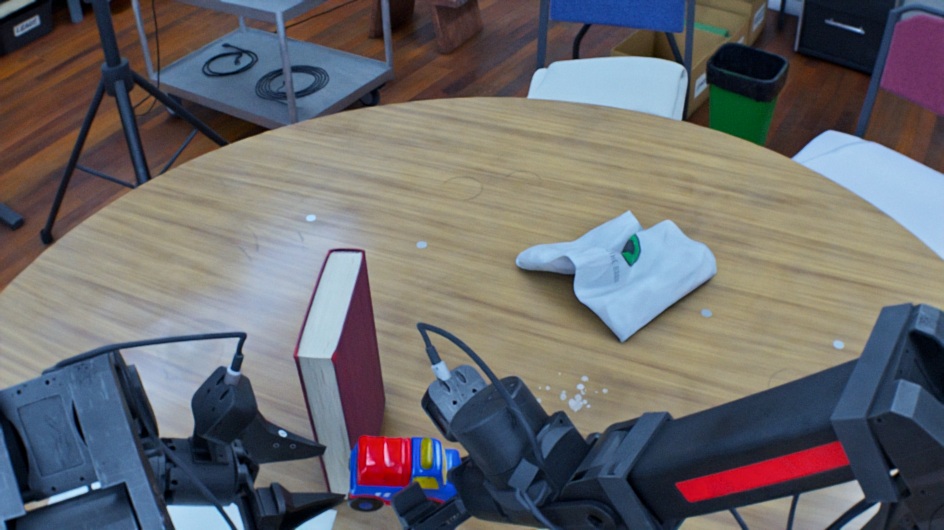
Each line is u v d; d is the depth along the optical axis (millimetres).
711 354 1011
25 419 373
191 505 646
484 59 3326
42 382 377
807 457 413
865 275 1109
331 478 843
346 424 780
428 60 3339
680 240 1112
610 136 1404
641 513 507
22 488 373
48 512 350
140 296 1130
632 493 503
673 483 485
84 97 3282
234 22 3779
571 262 1078
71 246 1224
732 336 1032
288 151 1402
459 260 1168
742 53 2580
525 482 566
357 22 3681
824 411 398
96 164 2849
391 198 1286
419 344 1045
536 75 2132
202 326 1080
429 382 996
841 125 2868
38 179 2797
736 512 591
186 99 3192
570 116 1458
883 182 1758
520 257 1137
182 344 1055
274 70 2998
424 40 3493
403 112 1487
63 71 3514
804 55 3326
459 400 653
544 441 569
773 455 425
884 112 2945
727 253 1158
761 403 456
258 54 3118
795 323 1044
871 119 2902
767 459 430
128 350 1048
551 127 1431
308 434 939
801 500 834
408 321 1078
